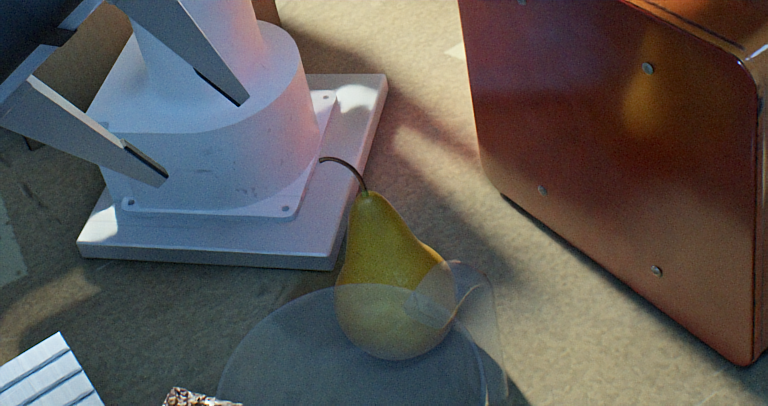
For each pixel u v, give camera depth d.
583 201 0.716
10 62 0.499
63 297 0.819
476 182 0.820
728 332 0.647
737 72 0.550
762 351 0.665
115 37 0.947
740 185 0.584
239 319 0.768
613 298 0.716
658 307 0.697
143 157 0.601
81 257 0.847
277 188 0.821
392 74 0.936
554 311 0.718
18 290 0.834
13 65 0.503
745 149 0.569
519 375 0.687
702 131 0.590
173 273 0.814
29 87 0.553
